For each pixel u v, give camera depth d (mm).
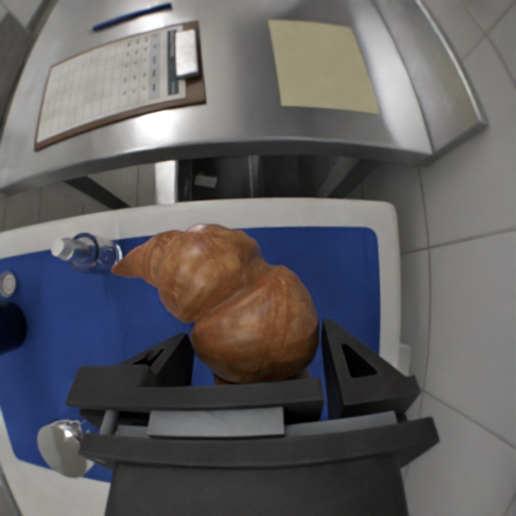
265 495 56
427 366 311
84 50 258
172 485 61
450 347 264
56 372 299
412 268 349
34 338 299
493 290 192
